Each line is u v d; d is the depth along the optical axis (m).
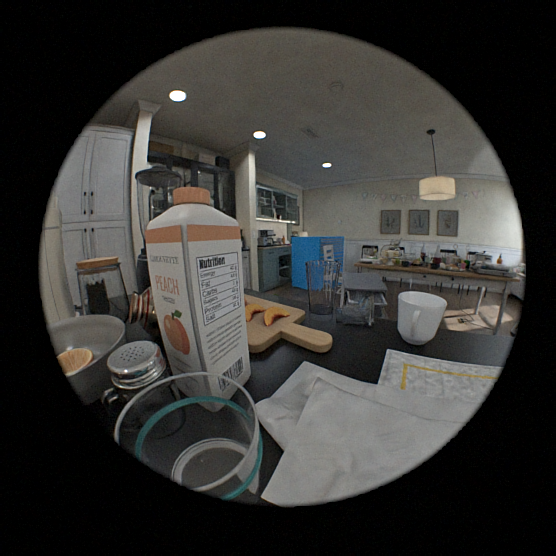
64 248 0.965
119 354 0.118
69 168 0.870
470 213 2.813
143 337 0.298
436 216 3.280
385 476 0.074
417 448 0.091
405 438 0.107
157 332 0.277
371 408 0.141
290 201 4.400
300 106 1.612
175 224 0.129
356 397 0.158
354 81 1.159
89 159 0.999
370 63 0.900
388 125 1.792
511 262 2.333
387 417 0.133
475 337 0.246
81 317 0.205
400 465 0.081
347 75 1.096
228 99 1.440
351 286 1.757
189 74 1.000
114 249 1.341
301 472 0.092
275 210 4.133
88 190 1.064
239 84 1.239
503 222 2.356
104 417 0.117
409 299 0.308
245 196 2.653
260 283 3.410
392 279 4.064
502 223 2.375
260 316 0.373
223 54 0.854
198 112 1.581
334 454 0.106
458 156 2.094
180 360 0.165
